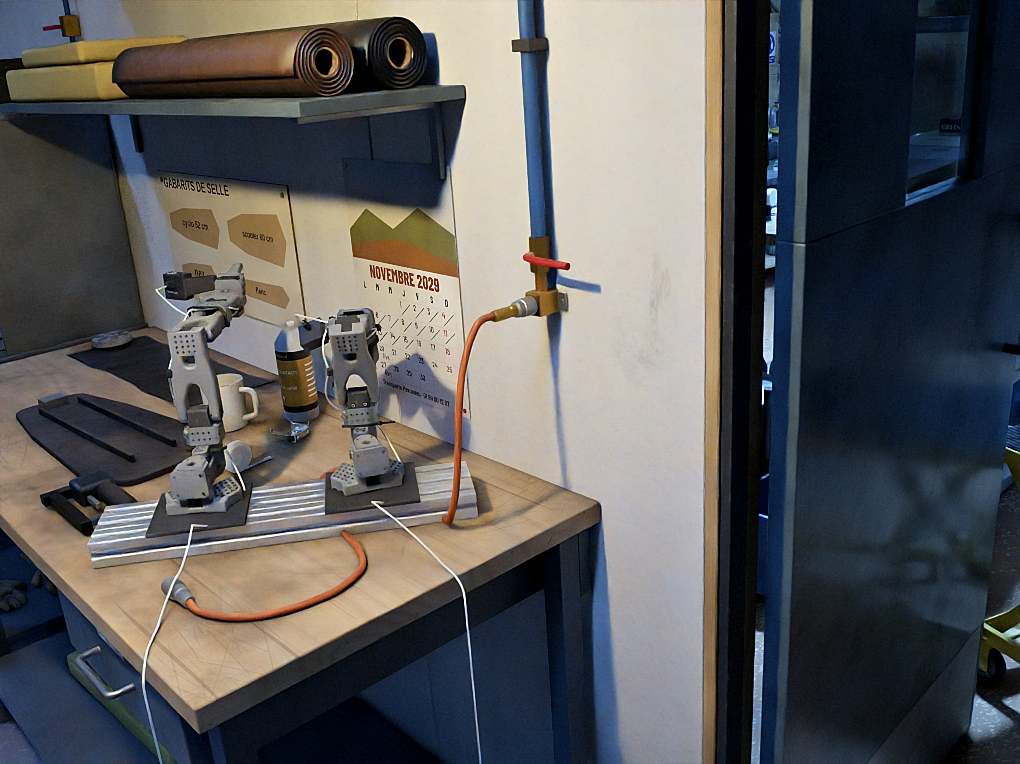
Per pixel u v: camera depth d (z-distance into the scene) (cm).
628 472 138.6
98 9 229.4
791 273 120.5
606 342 134.7
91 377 217.5
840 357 131.3
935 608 183.2
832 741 157.5
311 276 189.3
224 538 136.9
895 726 179.8
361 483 140.8
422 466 150.5
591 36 121.7
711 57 109.8
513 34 131.6
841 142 119.7
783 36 112.3
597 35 121.0
